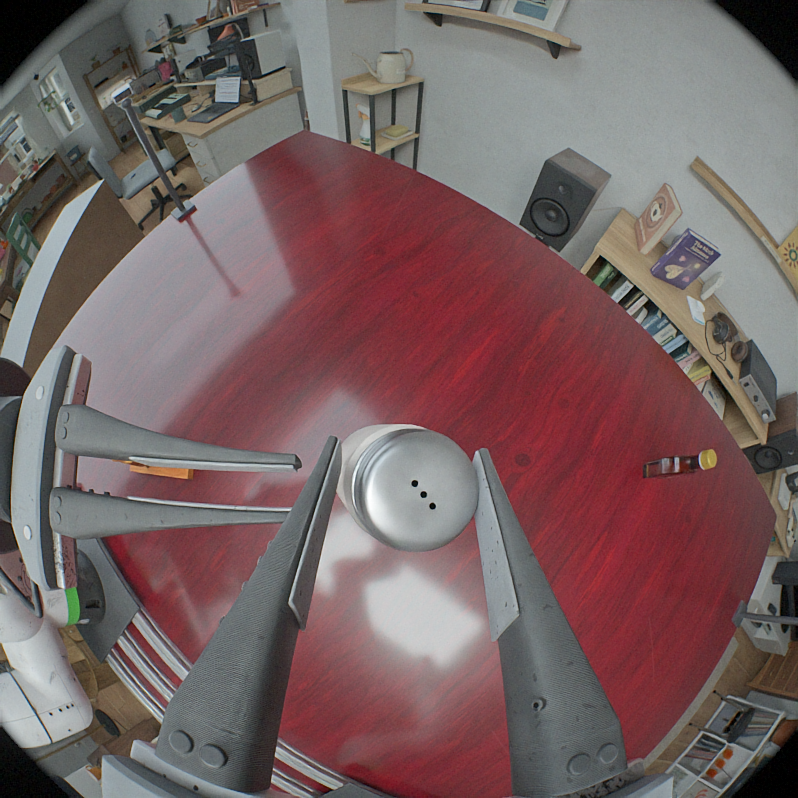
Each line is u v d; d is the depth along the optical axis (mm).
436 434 98
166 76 1224
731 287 663
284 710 346
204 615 389
